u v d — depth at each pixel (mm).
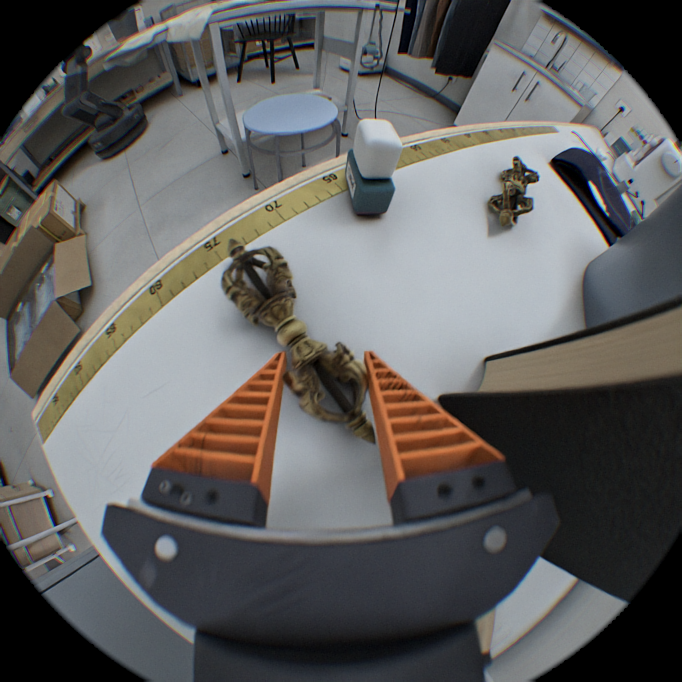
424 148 190
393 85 1400
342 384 143
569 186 219
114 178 1008
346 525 126
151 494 50
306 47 1593
